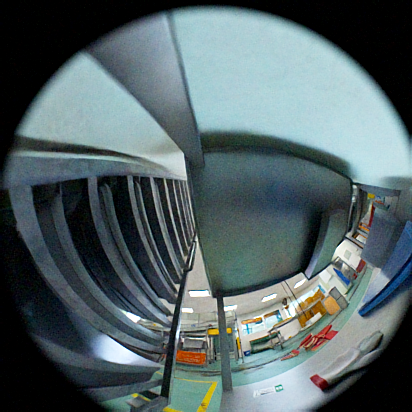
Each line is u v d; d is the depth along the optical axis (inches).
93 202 4.51
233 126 7.42
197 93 2.62
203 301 126.33
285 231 18.66
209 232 18.24
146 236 13.84
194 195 16.30
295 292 144.02
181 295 17.73
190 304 129.95
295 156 13.51
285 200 16.68
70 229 4.84
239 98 3.11
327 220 13.30
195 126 3.60
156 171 14.87
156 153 11.27
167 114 2.15
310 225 18.52
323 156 8.78
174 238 24.58
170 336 8.45
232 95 2.87
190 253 32.55
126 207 10.22
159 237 17.97
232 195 16.41
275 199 16.63
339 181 14.06
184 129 3.68
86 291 2.21
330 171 13.60
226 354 6.69
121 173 7.42
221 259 20.08
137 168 9.68
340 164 7.36
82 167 2.24
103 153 4.58
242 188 16.07
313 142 6.09
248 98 2.96
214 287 22.86
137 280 9.25
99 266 6.30
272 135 8.37
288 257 20.99
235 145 12.76
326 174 14.13
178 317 12.62
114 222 7.49
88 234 5.05
